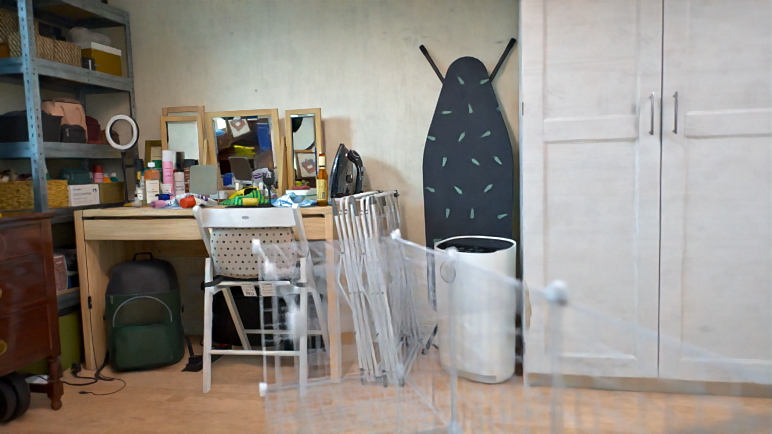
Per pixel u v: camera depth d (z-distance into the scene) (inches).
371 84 109.99
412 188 110.21
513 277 90.11
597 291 84.51
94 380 97.29
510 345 90.74
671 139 80.20
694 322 82.10
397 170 110.50
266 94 114.65
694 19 78.45
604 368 85.06
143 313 100.58
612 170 82.50
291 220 87.47
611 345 84.82
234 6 114.33
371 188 111.92
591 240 84.02
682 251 81.34
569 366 86.11
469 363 91.30
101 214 98.63
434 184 103.90
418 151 109.29
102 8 110.75
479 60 102.76
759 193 78.78
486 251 89.66
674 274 81.78
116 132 119.24
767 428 73.29
